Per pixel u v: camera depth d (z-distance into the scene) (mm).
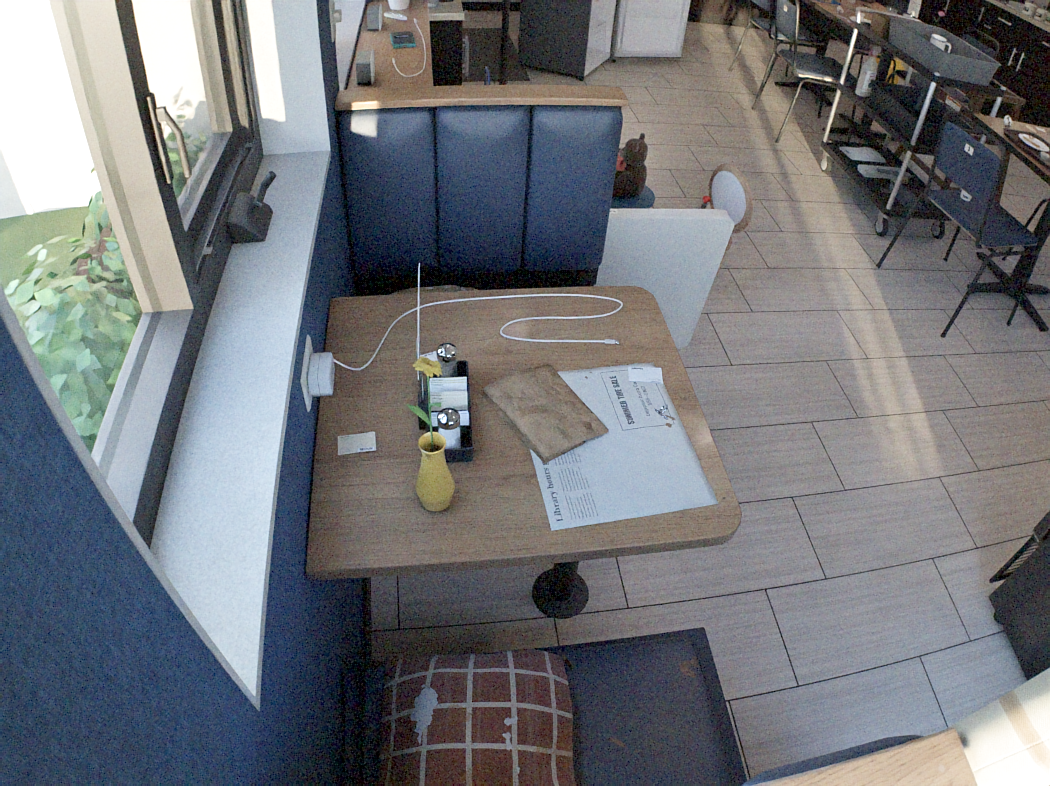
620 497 1083
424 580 1781
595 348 1324
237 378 958
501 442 1150
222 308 1065
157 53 810
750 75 4649
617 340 1339
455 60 2696
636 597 1776
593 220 1804
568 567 1622
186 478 831
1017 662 1622
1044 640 1488
